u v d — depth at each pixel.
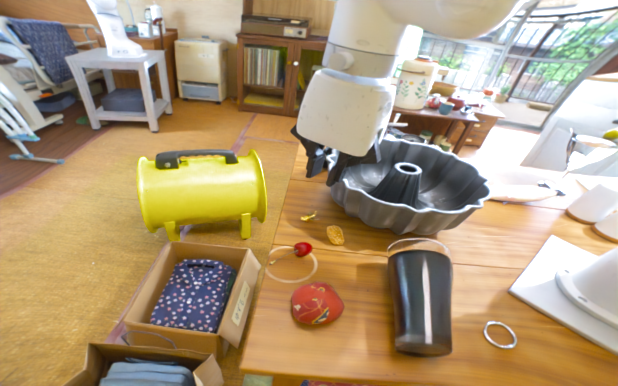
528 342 0.364
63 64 2.013
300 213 0.531
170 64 2.448
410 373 0.321
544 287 0.431
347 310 0.383
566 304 0.409
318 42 2.106
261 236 1.368
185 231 1.346
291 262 0.437
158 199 1.062
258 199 1.172
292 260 0.441
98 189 1.524
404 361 0.332
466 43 2.464
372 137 0.360
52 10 2.375
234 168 1.162
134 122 2.202
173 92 2.614
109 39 1.744
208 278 0.958
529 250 0.510
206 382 0.700
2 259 1.123
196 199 1.100
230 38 2.485
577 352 0.365
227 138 2.133
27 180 1.521
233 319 0.841
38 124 1.860
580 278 0.422
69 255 1.163
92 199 1.456
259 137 2.198
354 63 0.303
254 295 1.116
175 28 2.401
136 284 1.096
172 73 2.519
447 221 0.451
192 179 1.101
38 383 0.835
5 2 2.403
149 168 1.095
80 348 0.888
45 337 0.911
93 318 0.964
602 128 1.706
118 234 1.290
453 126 1.993
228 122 2.360
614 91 1.662
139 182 1.031
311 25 2.262
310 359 0.326
